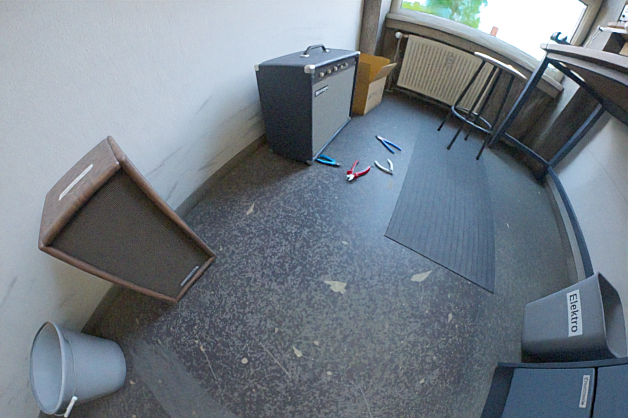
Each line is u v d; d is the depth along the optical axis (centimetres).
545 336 30.5
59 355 23.6
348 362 45.0
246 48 52.9
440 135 107.6
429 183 80.7
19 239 15.9
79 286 35.5
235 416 35.7
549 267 54.1
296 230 67.8
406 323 49.9
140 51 26.5
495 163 96.7
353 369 43.8
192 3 27.3
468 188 80.3
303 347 47.6
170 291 48.6
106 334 42.9
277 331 49.9
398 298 54.3
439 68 106.1
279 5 48.3
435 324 48.8
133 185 27.1
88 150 28.3
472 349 42.6
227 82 56.7
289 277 58.8
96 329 43.0
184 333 47.7
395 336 48.1
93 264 24.0
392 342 47.2
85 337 29.8
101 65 20.5
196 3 28.1
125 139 36.9
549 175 82.5
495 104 102.5
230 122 69.7
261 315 52.3
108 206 23.9
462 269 57.7
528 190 84.1
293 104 61.2
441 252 61.7
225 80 55.5
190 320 50.1
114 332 44.0
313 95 58.4
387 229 67.3
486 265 57.7
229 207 73.7
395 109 126.3
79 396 18.0
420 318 50.4
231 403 37.7
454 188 79.7
